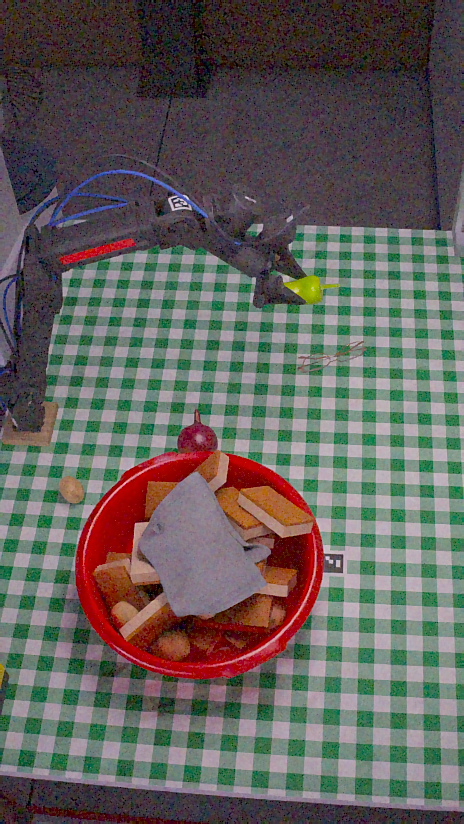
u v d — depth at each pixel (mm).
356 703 1487
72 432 1821
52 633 1581
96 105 3704
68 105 3715
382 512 1687
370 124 3553
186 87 3718
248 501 1537
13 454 1797
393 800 1395
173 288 2027
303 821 2119
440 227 3149
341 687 1504
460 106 2747
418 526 1667
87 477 1760
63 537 1688
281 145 3502
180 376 1887
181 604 1418
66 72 3849
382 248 2068
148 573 1473
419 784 1407
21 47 3812
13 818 1805
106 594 1522
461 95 2731
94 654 1556
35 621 1595
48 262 1464
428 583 1602
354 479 1730
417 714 1471
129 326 1971
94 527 1541
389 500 1700
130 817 2140
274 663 1533
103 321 1982
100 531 1561
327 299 1988
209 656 1544
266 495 1550
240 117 3612
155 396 1862
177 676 1394
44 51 3819
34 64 3874
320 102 3645
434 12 3518
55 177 2946
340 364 1886
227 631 1534
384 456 1755
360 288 2002
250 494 1540
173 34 3526
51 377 1902
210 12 3614
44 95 3763
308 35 3657
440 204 3176
